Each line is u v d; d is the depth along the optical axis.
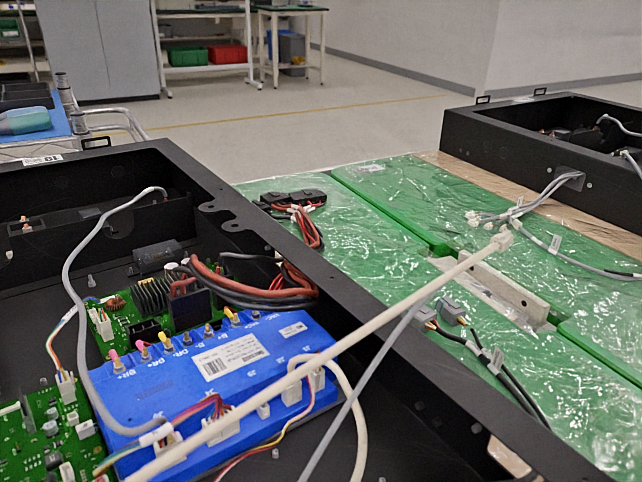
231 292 0.438
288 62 5.853
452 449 0.432
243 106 4.630
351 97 5.068
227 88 5.285
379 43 6.420
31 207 0.794
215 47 5.434
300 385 0.441
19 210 0.786
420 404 0.447
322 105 4.743
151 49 4.514
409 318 0.368
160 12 4.859
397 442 0.438
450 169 1.051
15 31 4.021
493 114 1.200
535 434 0.331
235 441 0.410
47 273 0.644
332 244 0.759
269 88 5.339
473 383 0.371
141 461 0.386
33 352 0.526
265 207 0.827
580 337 0.580
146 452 0.385
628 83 6.121
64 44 4.166
